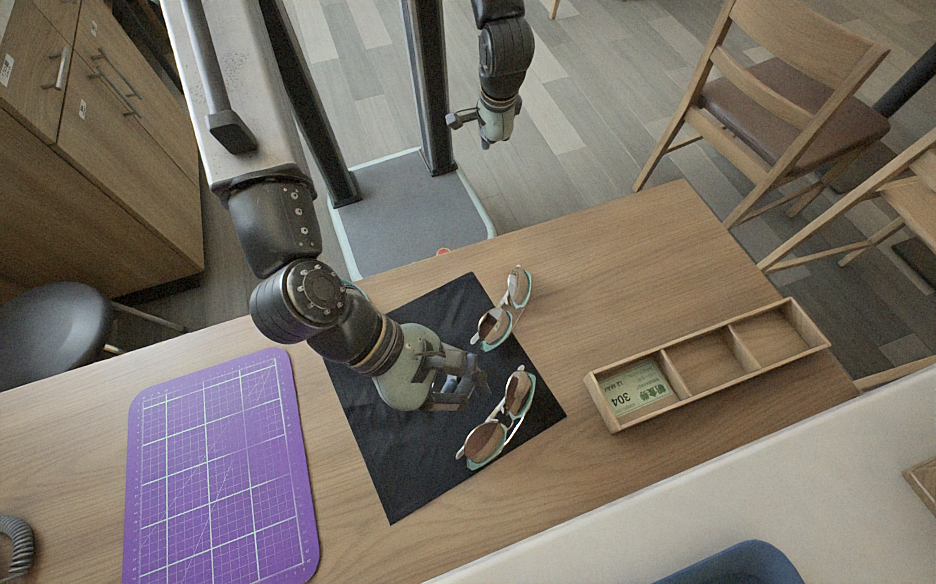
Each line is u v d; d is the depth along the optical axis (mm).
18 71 899
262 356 584
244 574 462
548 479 502
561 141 1832
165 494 503
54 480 517
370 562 466
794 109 1017
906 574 239
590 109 1926
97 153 1075
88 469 522
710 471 267
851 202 1005
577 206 1656
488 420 533
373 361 366
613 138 1832
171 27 339
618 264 643
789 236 1559
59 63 986
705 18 2247
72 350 941
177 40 338
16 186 988
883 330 1372
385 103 1987
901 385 290
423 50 1029
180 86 2024
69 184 1028
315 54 2190
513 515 485
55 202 1055
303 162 374
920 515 252
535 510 486
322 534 481
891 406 283
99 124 1124
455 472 508
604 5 2334
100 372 583
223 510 493
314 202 1704
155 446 530
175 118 1624
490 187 1716
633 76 2031
